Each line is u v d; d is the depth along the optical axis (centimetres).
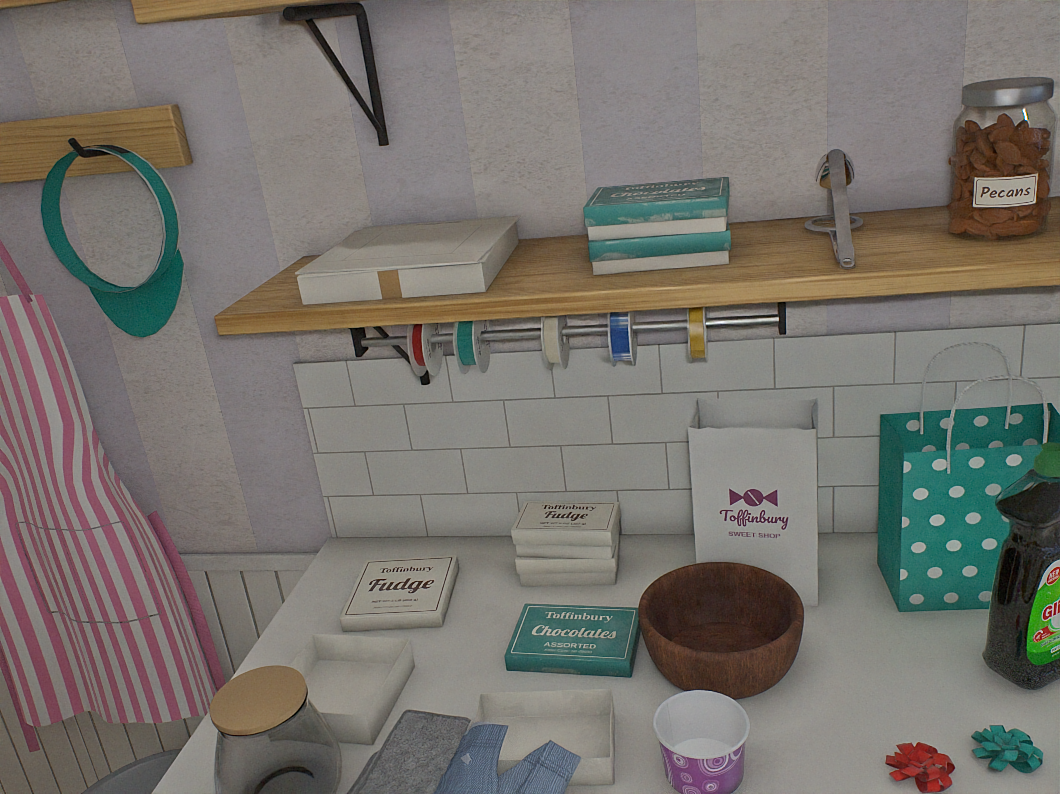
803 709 105.4
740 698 107.4
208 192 134.2
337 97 125.6
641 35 116.1
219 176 133.0
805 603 122.3
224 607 163.2
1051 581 99.6
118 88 130.5
